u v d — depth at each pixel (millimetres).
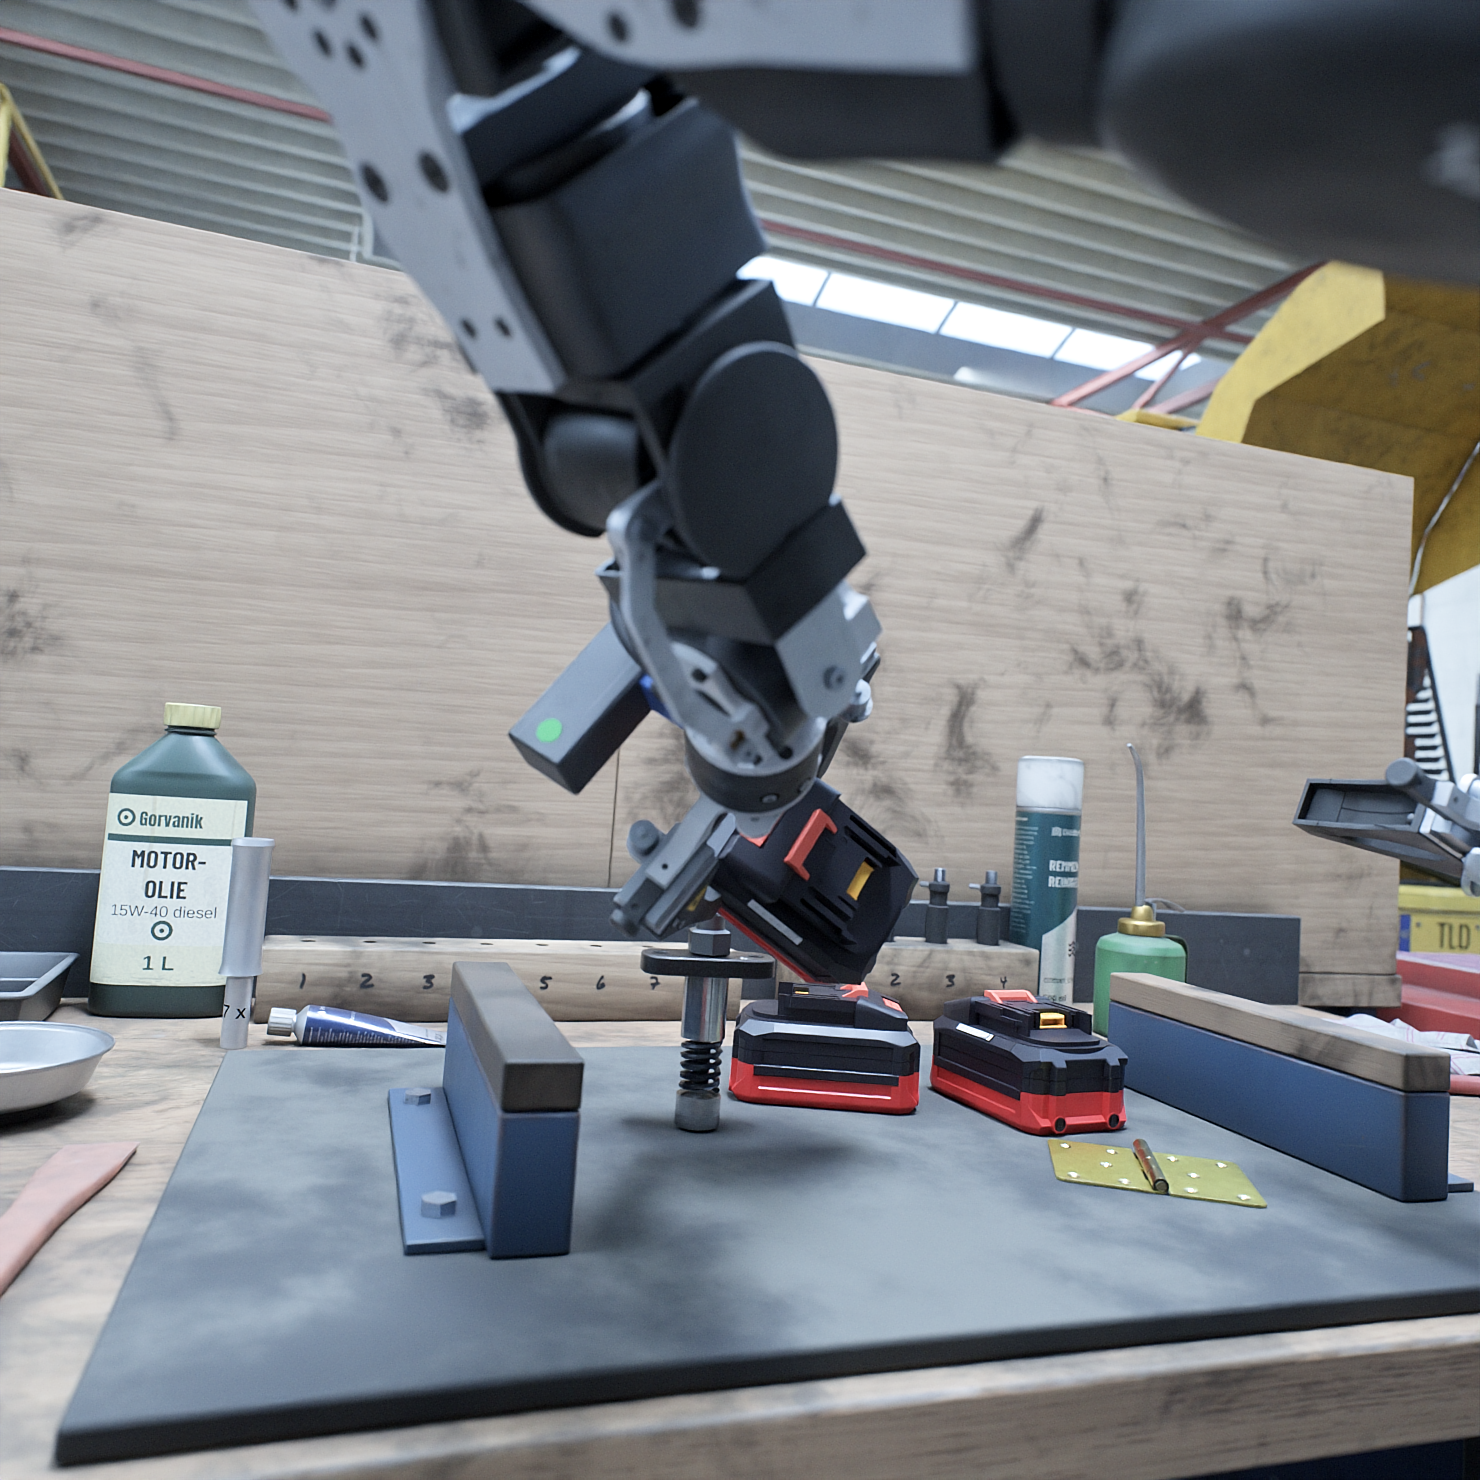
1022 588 1243
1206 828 1313
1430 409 3982
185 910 853
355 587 1017
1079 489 1271
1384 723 1405
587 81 277
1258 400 3841
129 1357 351
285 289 1006
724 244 298
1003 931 1176
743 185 300
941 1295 432
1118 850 1272
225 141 6552
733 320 298
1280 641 1356
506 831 1053
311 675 1003
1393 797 549
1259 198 157
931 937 1072
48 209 949
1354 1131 611
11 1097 574
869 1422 375
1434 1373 454
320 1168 522
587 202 262
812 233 5979
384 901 978
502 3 245
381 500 1027
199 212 7278
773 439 314
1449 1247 524
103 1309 404
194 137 6505
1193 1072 726
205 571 978
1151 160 163
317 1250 435
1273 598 1355
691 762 452
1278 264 6986
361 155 270
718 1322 397
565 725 446
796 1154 589
